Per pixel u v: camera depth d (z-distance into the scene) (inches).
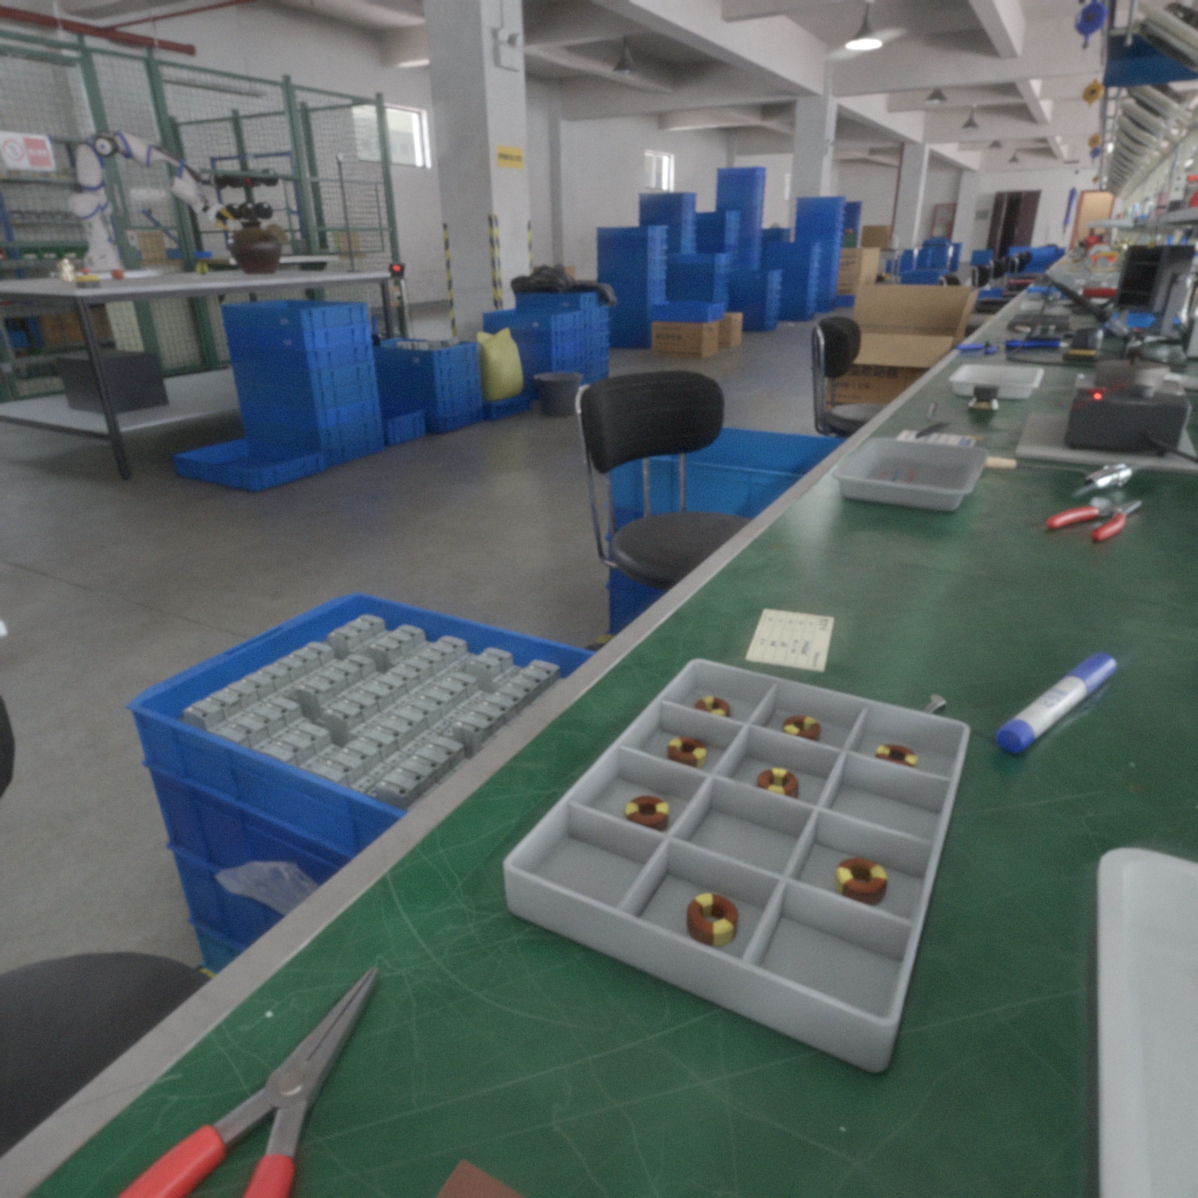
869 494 36.14
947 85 465.57
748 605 26.55
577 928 13.72
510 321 215.42
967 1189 10.32
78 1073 22.47
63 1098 21.85
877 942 13.41
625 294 312.71
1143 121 265.82
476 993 13.04
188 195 178.88
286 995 13.06
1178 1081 11.44
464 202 242.54
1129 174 473.38
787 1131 11.00
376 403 165.17
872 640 24.17
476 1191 8.08
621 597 87.48
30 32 299.89
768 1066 11.85
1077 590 27.35
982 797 17.41
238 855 42.45
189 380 200.20
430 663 47.49
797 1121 11.12
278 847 40.08
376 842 16.24
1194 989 12.81
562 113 576.96
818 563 29.86
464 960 13.64
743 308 365.99
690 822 15.80
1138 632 24.46
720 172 435.50
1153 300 87.71
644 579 58.11
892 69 473.27
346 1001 12.52
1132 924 13.67
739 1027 12.43
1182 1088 11.35
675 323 291.31
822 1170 10.54
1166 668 22.44
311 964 13.61
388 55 436.85
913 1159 10.66
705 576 28.69
